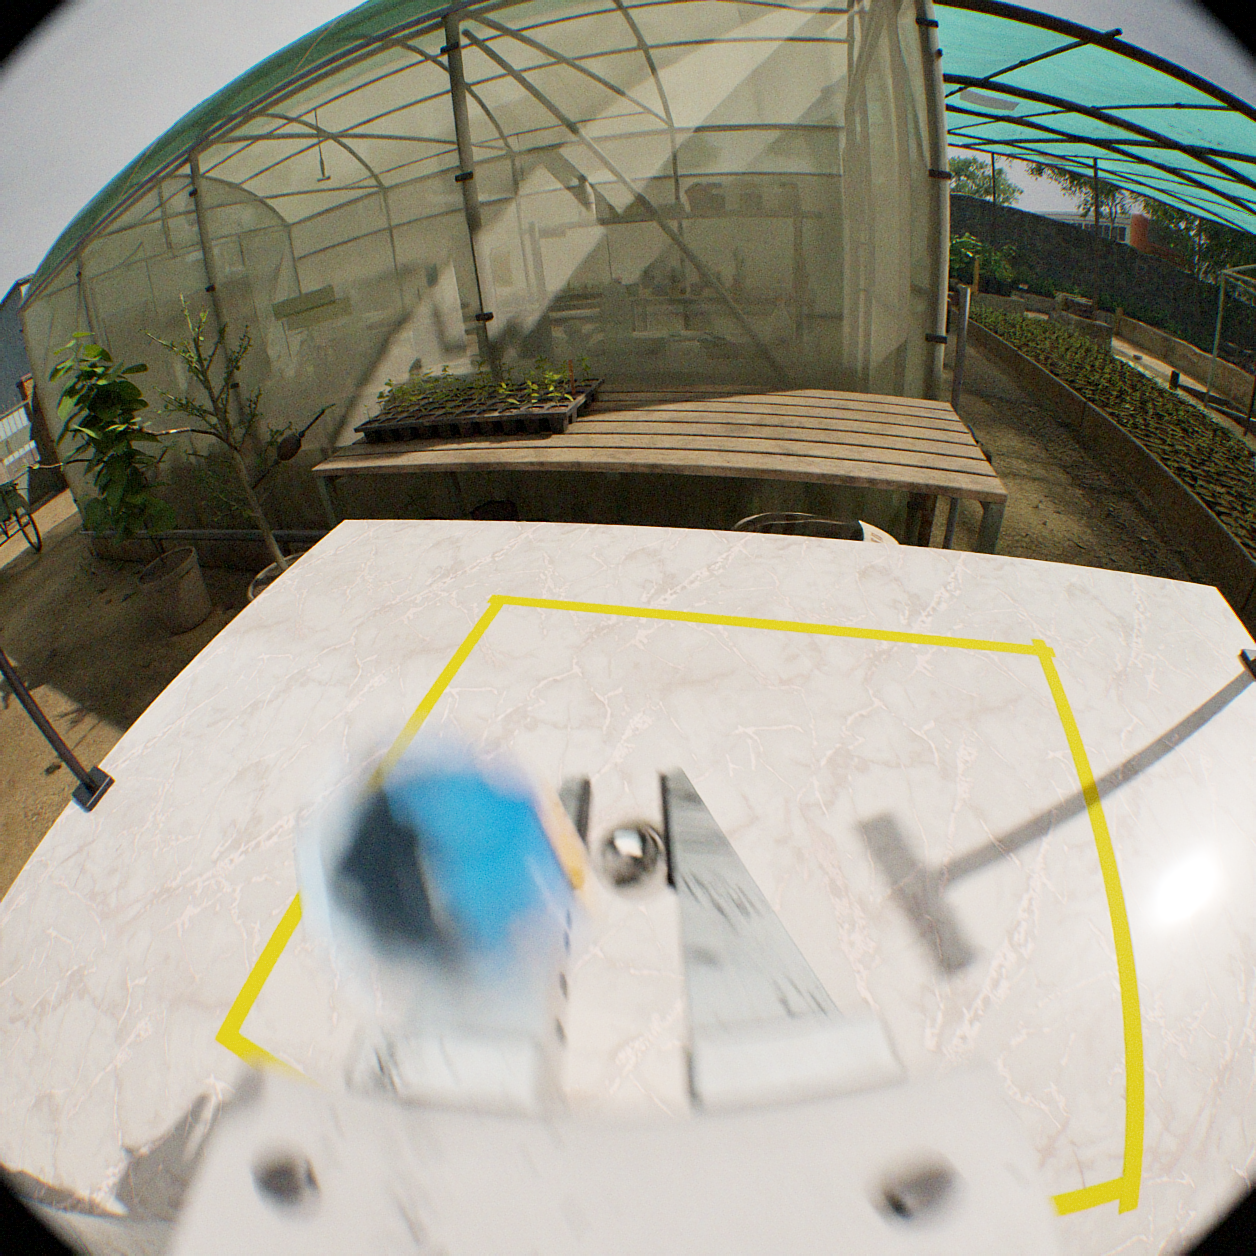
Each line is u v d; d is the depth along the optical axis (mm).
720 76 1022
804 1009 65
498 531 987
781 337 1435
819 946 398
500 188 1341
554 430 1156
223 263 1639
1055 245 9710
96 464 1721
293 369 1884
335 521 1272
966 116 3858
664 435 1091
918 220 1123
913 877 432
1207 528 1951
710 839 105
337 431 2007
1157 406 3588
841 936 402
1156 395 3875
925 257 1177
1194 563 1991
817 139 1072
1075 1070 259
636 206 1307
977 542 908
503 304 1566
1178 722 495
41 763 1565
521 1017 67
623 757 576
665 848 107
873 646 672
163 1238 137
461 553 938
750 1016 65
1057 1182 190
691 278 1399
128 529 1969
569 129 1198
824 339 1402
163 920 416
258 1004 363
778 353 1464
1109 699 547
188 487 2456
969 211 10081
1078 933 350
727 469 952
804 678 641
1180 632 615
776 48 933
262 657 759
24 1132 161
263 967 392
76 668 2093
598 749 587
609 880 120
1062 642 636
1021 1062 281
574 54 1047
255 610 867
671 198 1273
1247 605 1613
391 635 774
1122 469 2858
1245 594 1630
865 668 643
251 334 1821
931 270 1192
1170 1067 221
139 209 1508
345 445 2036
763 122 1080
